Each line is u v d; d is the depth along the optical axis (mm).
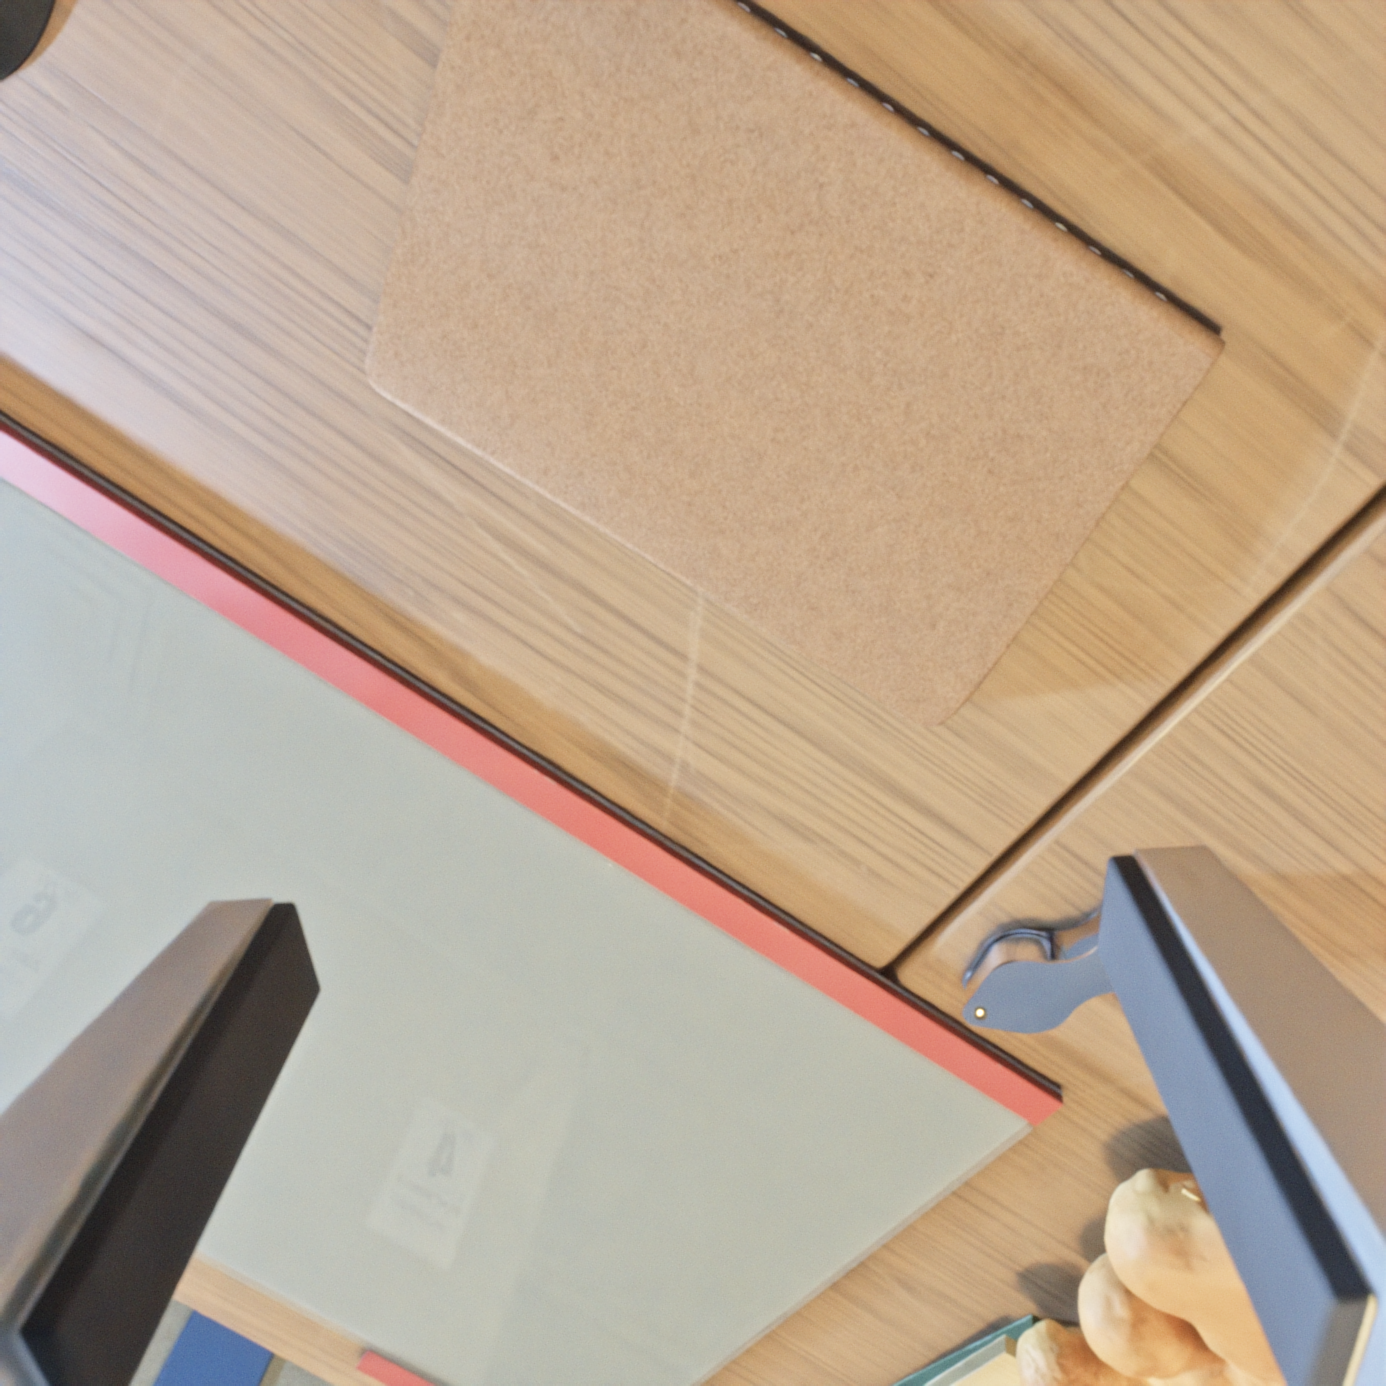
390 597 239
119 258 209
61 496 238
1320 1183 50
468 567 230
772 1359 385
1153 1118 276
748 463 196
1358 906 228
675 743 244
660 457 199
